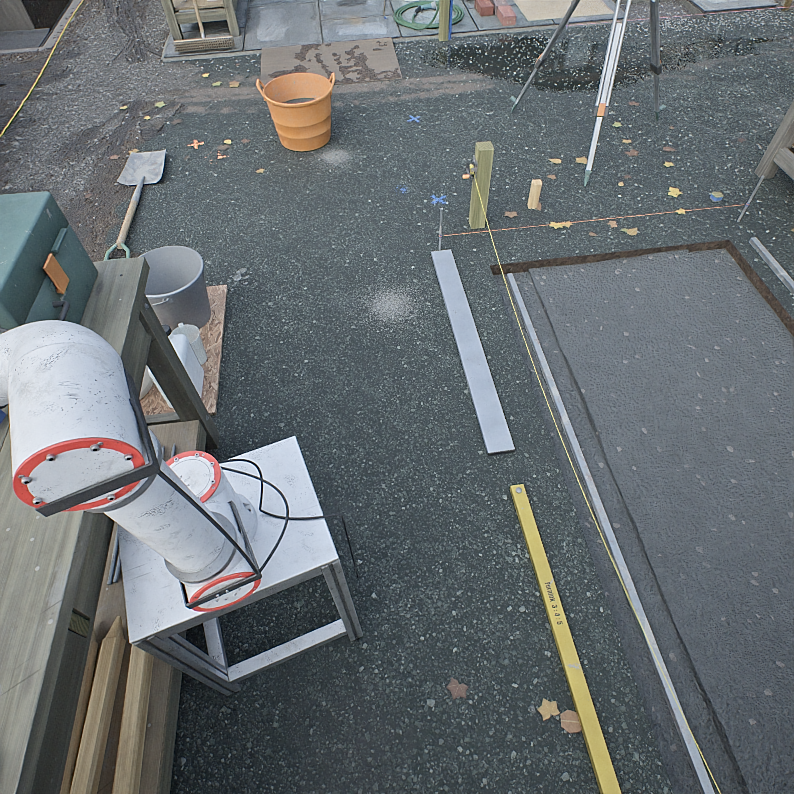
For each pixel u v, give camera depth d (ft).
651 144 10.485
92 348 1.969
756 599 5.546
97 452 1.739
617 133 10.769
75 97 12.467
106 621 4.815
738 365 7.289
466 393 7.022
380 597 5.506
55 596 2.979
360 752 4.720
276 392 7.130
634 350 7.514
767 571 5.731
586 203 9.407
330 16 14.708
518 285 8.522
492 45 13.463
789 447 6.564
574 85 12.050
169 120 11.669
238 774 4.652
